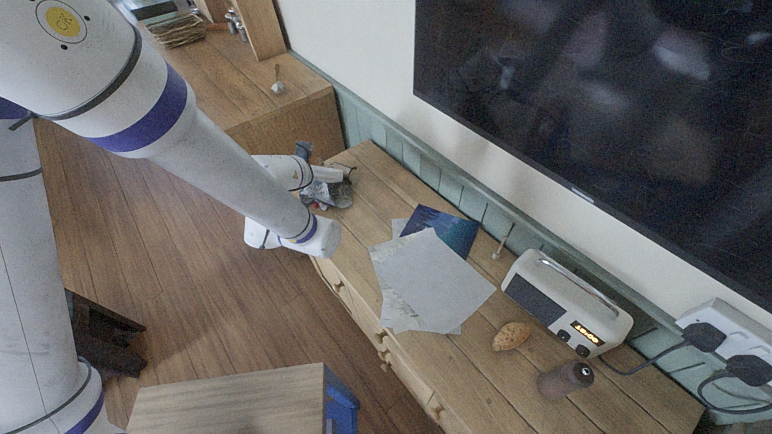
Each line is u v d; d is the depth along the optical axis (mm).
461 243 929
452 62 634
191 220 1958
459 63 621
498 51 542
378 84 1010
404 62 854
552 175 593
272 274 1717
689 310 591
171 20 1557
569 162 550
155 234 1897
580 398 681
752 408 598
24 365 359
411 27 765
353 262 898
